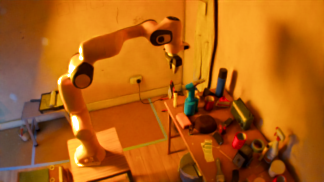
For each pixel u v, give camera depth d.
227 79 1.772
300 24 0.857
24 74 2.080
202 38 1.848
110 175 1.179
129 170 1.220
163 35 0.927
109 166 1.226
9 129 2.388
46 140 2.287
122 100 2.767
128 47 2.353
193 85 1.413
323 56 0.752
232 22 1.491
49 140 2.290
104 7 1.979
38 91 2.280
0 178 1.735
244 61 1.472
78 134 0.981
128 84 2.665
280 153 1.203
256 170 1.142
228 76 1.745
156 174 1.970
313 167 0.878
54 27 1.912
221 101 1.589
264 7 1.100
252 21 1.259
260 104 1.378
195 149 1.321
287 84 1.071
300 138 1.001
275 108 1.219
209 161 1.238
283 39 1.022
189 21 2.245
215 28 1.762
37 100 2.000
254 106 1.455
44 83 2.250
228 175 1.143
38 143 2.239
